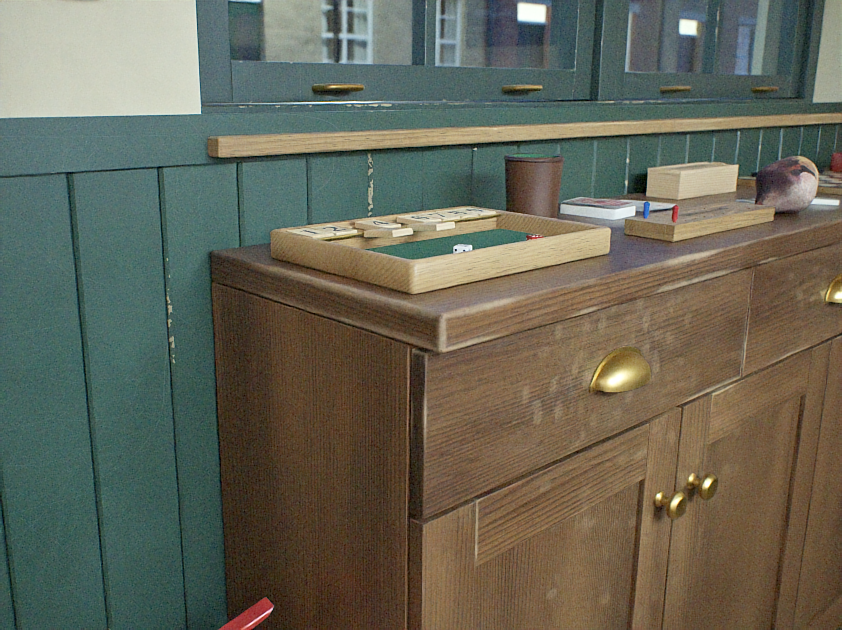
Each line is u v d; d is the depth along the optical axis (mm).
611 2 1514
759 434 1269
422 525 786
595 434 952
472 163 1238
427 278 787
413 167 1158
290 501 935
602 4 1505
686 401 1081
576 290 841
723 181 1525
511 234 1037
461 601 846
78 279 881
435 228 938
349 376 823
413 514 803
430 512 789
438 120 1162
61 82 828
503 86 1390
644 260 946
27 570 900
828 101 2106
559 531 955
